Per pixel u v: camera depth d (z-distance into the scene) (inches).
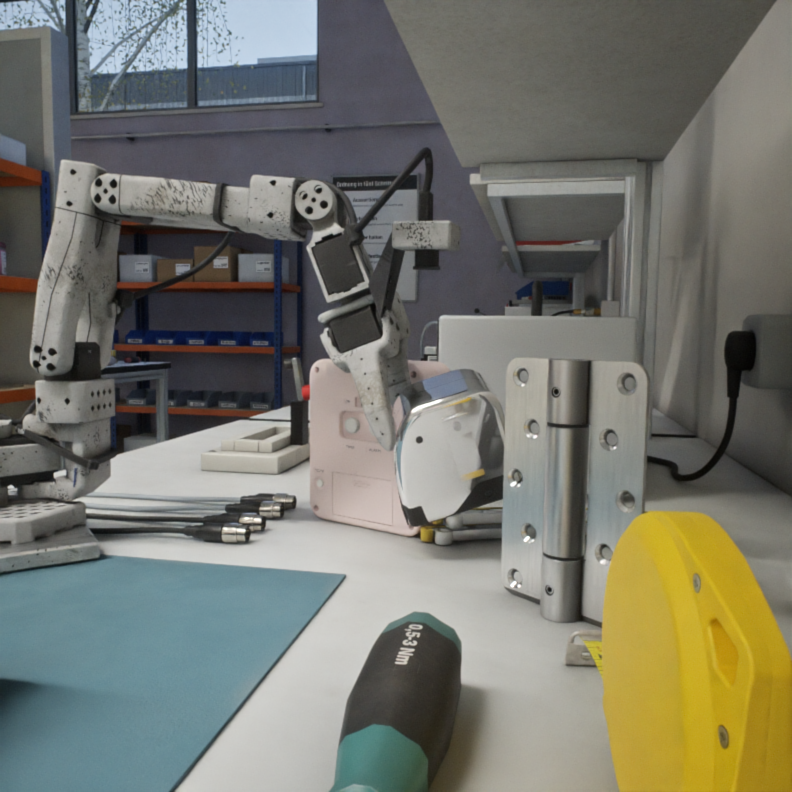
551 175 40.57
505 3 21.25
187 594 16.12
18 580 16.87
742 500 26.49
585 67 26.24
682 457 35.74
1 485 19.31
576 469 14.69
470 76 27.32
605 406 14.36
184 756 9.99
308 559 18.96
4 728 10.63
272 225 18.02
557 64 25.99
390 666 9.88
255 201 17.96
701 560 6.92
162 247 207.12
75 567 17.84
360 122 192.72
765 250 31.93
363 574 17.84
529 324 25.88
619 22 22.44
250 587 16.61
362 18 190.25
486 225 188.48
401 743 8.67
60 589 16.32
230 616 14.91
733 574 6.72
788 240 28.97
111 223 19.78
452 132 34.96
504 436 17.83
